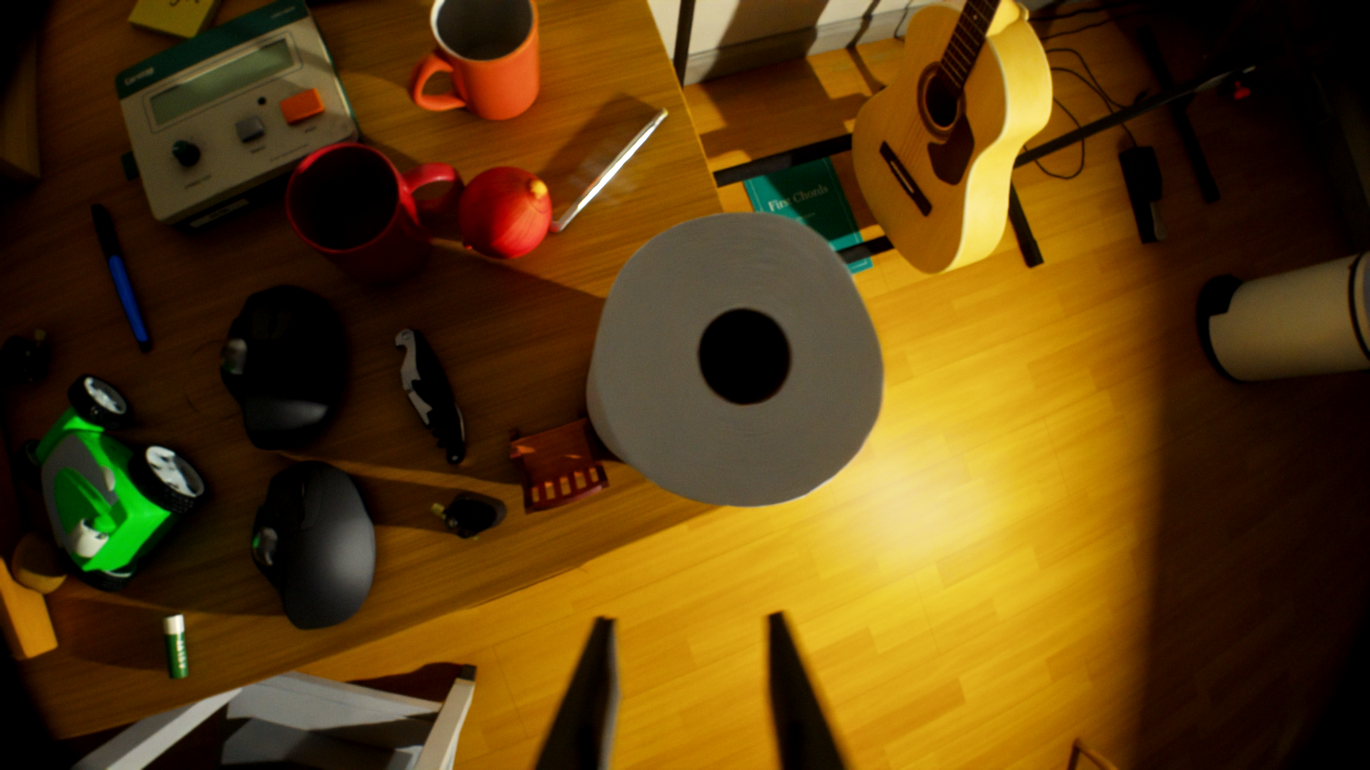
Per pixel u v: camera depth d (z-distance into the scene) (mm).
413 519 507
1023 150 1499
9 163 431
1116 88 1573
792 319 281
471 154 543
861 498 1344
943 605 1351
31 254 471
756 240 281
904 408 1380
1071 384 1457
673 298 273
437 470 514
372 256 447
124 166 468
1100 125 1316
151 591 465
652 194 566
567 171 555
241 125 462
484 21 517
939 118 1154
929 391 1394
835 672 1299
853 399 281
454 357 525
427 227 515
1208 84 1178
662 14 1101
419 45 545
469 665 1151
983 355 1424
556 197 552
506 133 550
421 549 506
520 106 537
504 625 1203
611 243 556
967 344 1420
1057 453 1433
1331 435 1604
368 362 513
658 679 1240
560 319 542
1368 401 1653
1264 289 1396
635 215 562
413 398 503
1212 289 1550
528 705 1195
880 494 1352
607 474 536
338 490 476
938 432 1388
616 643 130
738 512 1298
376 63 537
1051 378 1449
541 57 562
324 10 533
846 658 1305
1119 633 1419
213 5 509
